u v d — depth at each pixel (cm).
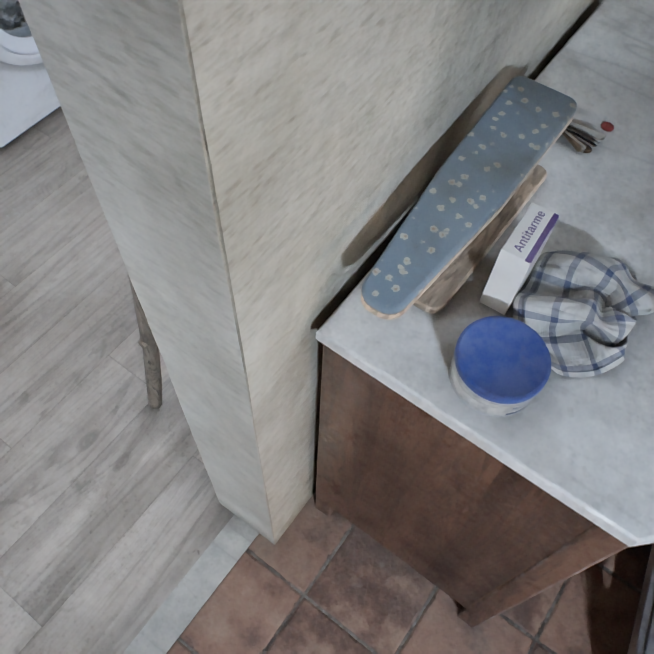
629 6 126.7
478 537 109.3
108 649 148.4
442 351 86.6
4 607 152.3
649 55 119.2
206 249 60.6
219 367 85.0
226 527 162.9
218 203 53.7
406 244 80.6
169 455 172.0
